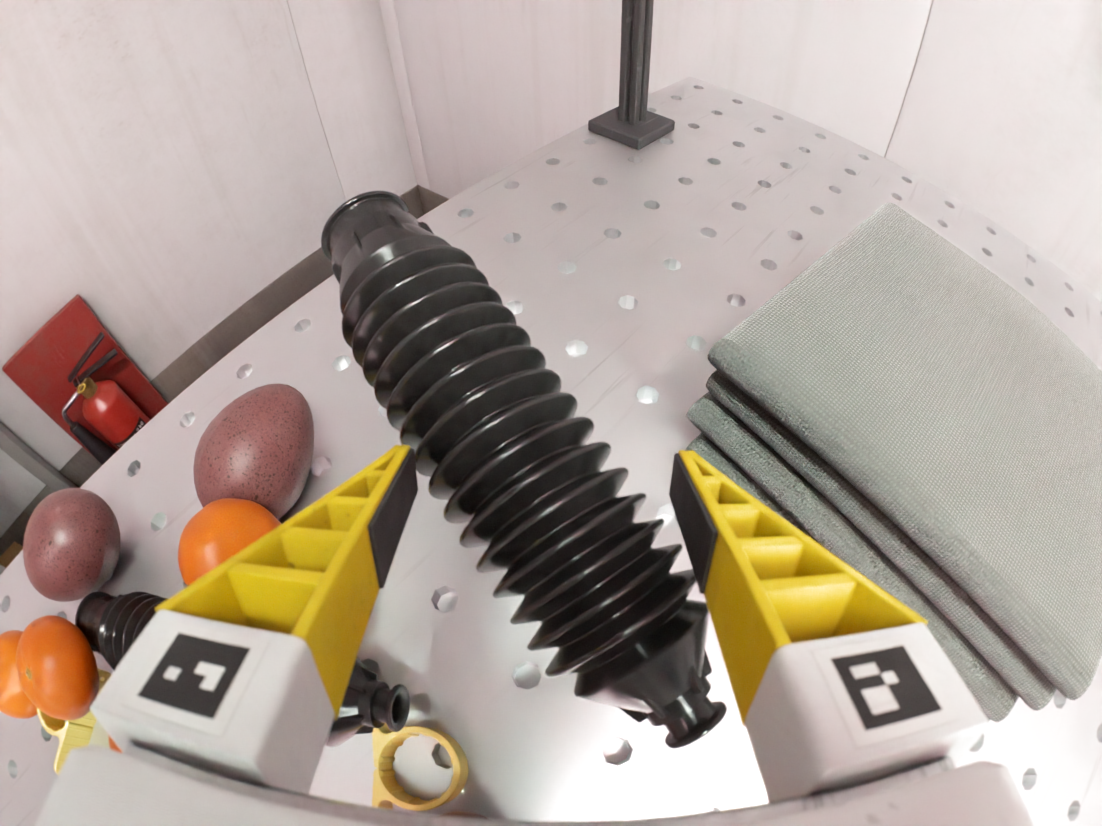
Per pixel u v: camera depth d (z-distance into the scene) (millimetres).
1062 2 292
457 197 409
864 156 455
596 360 308
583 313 329
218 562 183
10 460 889
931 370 188
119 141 805
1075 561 132
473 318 142
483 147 1259
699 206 392
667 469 267
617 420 285
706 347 311
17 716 162
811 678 62
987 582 139
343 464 276
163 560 243
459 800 182
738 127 474
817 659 65
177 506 262
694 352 309
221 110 962
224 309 1279
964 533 147
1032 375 182
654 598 115
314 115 1166
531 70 981
